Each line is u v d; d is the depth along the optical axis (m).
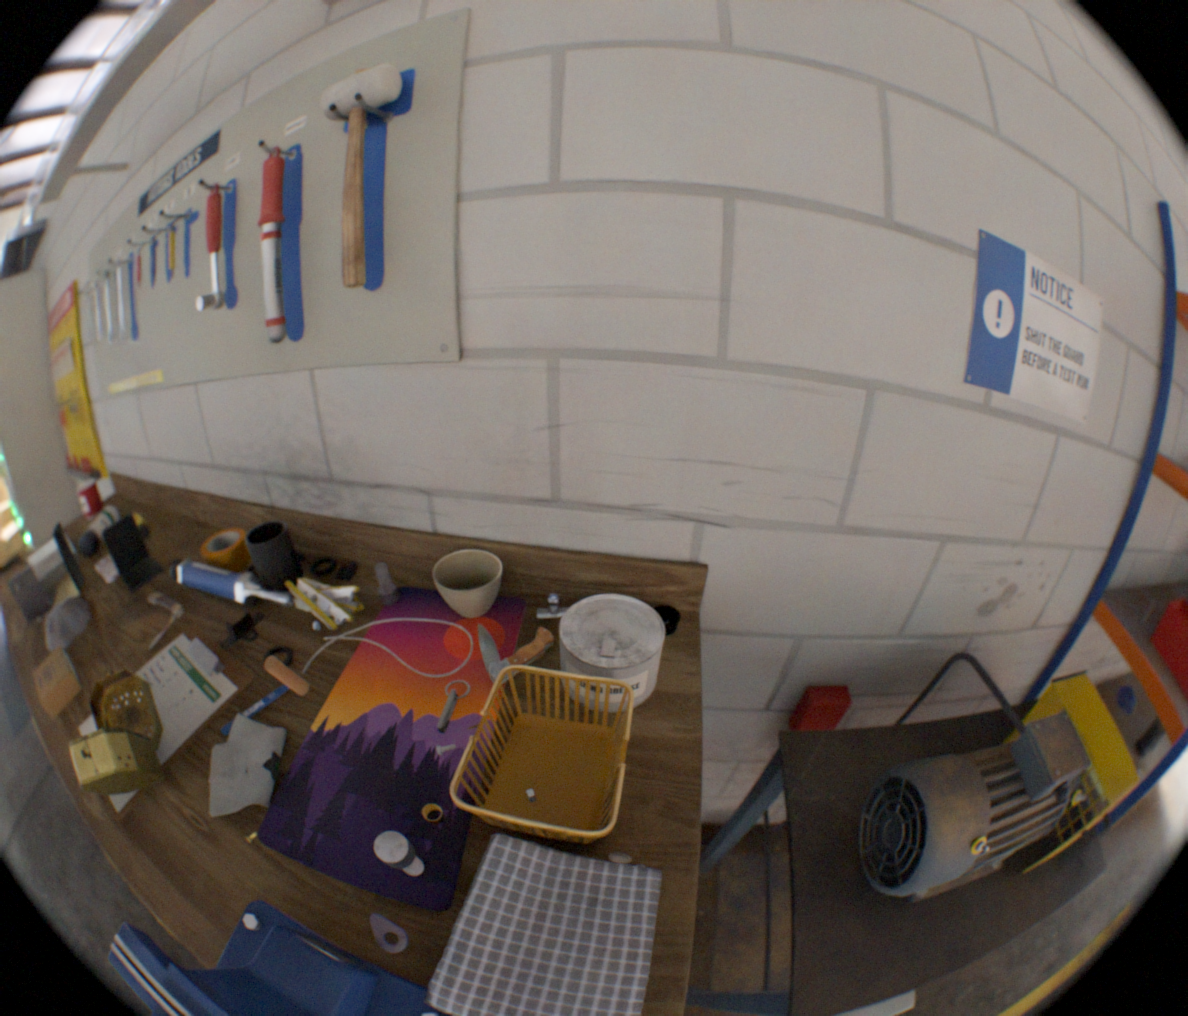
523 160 0.411
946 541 0.518
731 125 0.352
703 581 0.597
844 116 0.311
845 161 0.341
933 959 0.156
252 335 0.559
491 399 0.555
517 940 0.181
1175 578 0.349
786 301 0.436
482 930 0.184
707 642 0.672
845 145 0.330
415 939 0.201
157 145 0.386
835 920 0.276
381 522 0.683
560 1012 0.127
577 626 0.483
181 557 0.655
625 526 0.603
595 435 0.553
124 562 0.556
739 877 0.717
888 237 0.370
